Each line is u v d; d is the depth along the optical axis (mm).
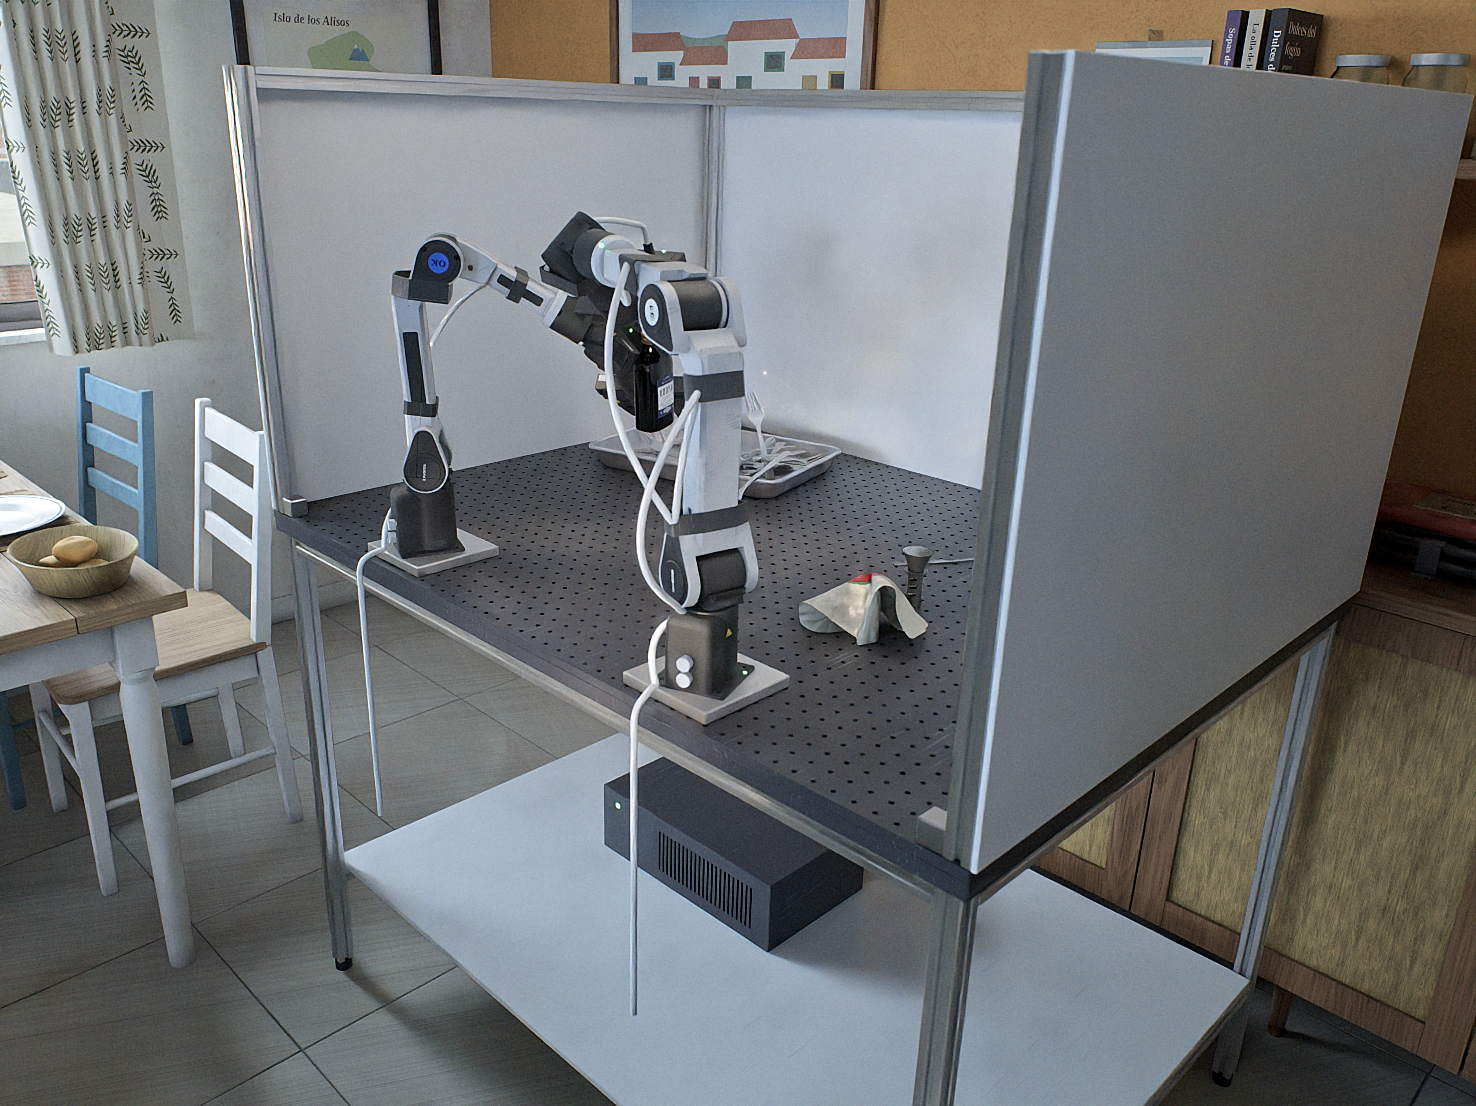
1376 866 1827
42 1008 2070
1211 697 1337
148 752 2010
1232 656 1351
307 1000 2105
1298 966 1948
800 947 1931
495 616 1508
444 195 1951
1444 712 1706
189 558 3387
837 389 2263
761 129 2248
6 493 2366
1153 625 1156
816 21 2745
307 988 2134
